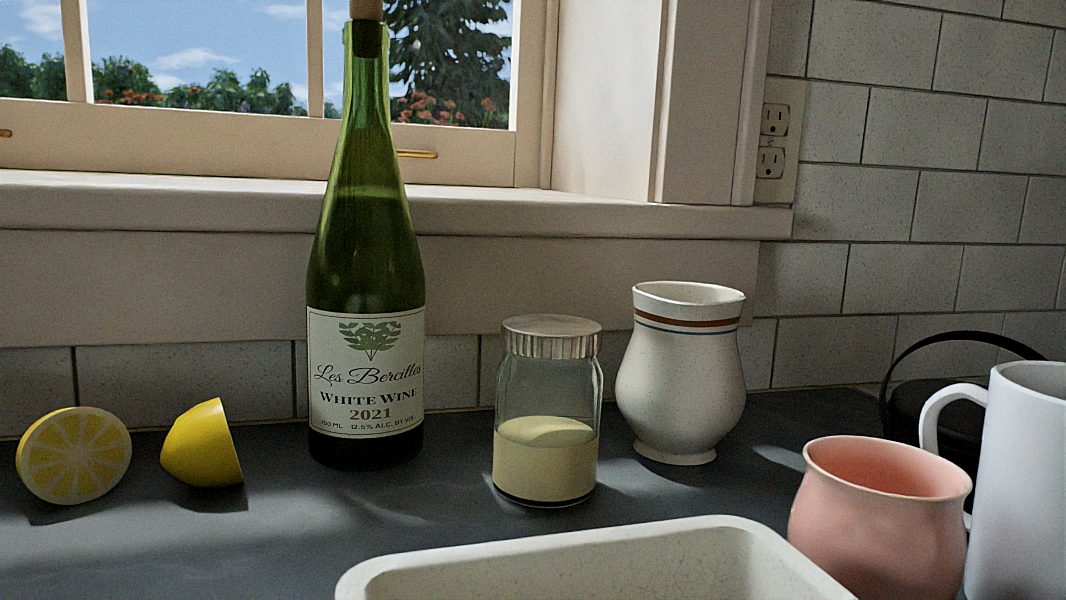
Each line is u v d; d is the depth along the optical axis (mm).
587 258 599
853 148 680
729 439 566
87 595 330
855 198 692
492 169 863
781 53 636
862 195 694
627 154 660
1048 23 724
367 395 462
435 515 421
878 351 740
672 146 602
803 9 634
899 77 681
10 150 708
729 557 326
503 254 576
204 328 516
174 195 481
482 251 570
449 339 593
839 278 705
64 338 489
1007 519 324
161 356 526
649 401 491
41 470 402
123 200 472
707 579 324
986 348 788
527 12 839
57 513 403
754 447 551
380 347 459
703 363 485
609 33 696
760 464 519
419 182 839
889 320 736
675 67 589
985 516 339
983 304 773
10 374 498
